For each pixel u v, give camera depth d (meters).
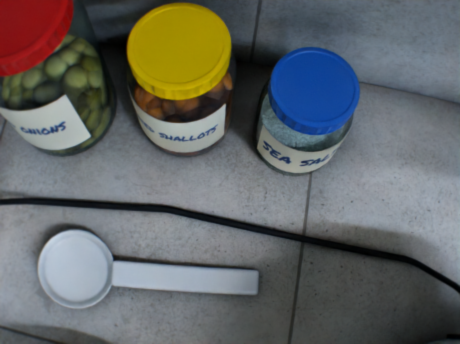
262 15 0.399
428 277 0.434
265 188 0.445
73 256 0.407
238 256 0.426
